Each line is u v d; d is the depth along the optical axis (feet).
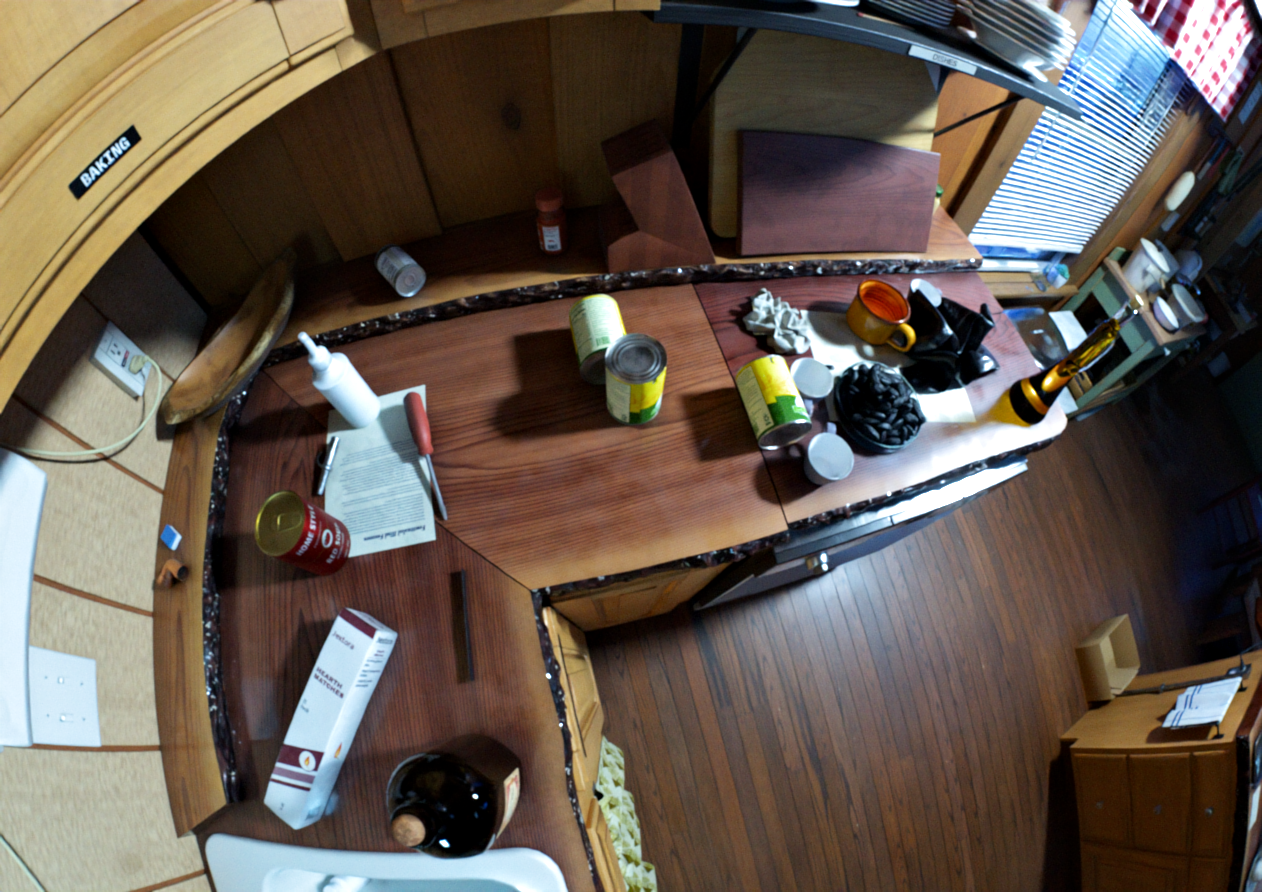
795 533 2.102
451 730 1.485
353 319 2.155
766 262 2.376
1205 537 4.798
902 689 4.205
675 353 2.240
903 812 3.563
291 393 2.105
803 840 3.517
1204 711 1.684
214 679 1.381
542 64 1.748
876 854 3.363
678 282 2.412
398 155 1.908
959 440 2.081
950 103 2.096
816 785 3.790
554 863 1.270
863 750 3.931
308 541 1.476
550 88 1.877
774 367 1.930
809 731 4.057
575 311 2.077
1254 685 1.317
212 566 1.604
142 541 1.464
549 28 1.548
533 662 1.620
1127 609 4.373
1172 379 6.521
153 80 0.362
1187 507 5.115
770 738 4.039
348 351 2.223
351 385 1.797
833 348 2.294
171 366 1.848
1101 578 4.632
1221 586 4.276
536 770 1.439
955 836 3.333
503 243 2.392
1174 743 1.858
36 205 0.268
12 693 0.376
